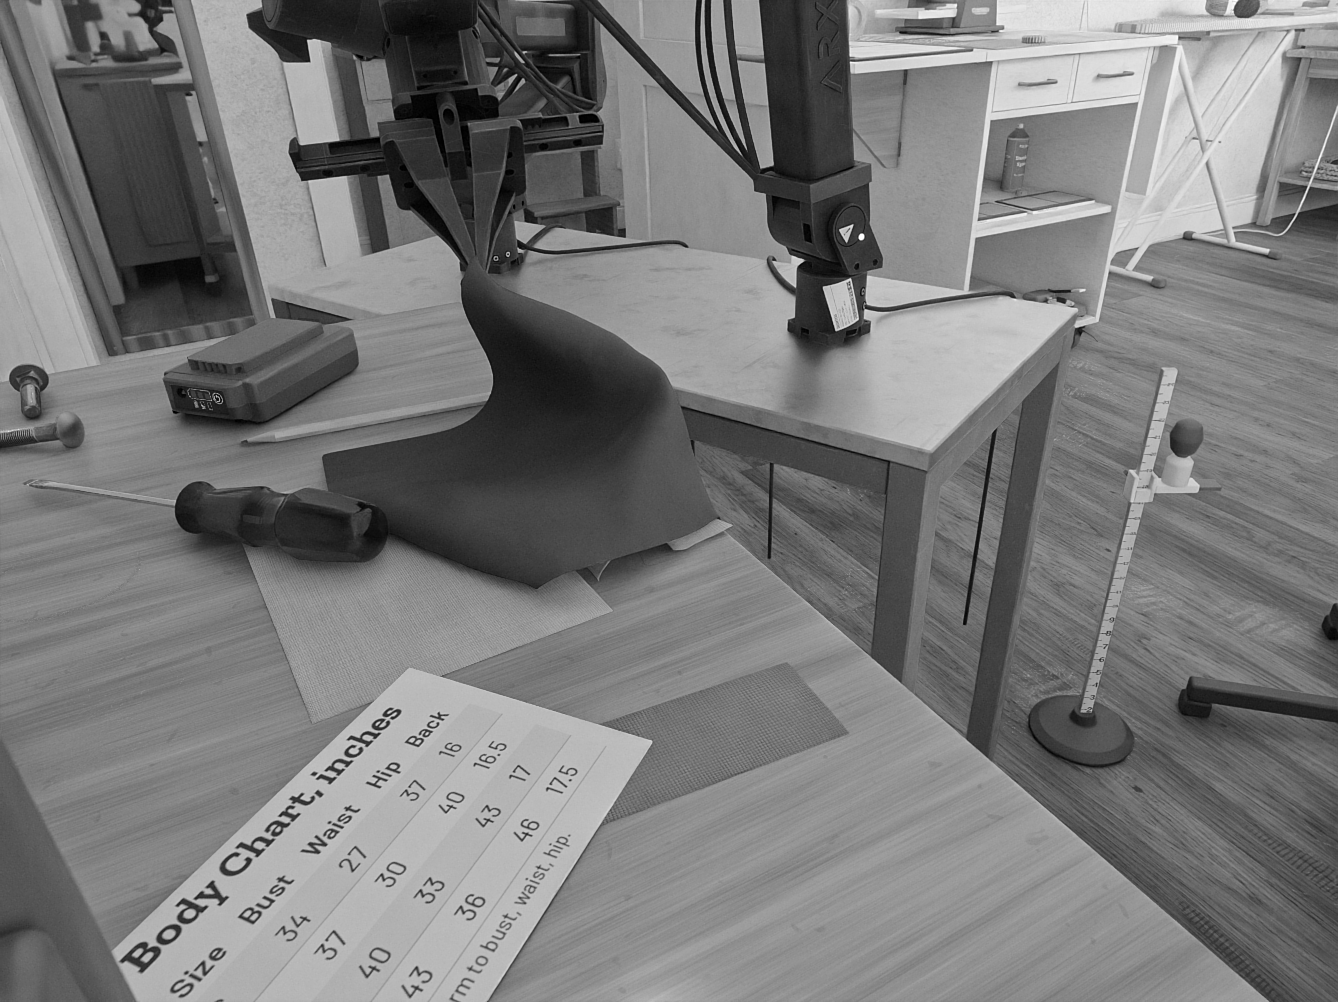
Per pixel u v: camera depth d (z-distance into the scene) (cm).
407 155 49.3
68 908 7.1
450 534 43.8
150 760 34.1
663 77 64.7
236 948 27.1
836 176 72.5
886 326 84.1
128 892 29.1
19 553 46.9
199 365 59.7
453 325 76.0
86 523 49.4
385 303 94.4
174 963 26.7
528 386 54.8
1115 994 25.4
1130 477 128.9
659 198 268.3
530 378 54.1
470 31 53.3
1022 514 96.0
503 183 54.3
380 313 91.9
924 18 271.5
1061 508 213.6
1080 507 213.8
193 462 55.4
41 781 33.3
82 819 31.7
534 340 49.9
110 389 65.9
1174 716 154.1
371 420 59.1
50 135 208.0
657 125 258.3
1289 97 413.5
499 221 53.4
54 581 44.6
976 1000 25.3
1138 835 133.4
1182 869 128.2
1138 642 171.0
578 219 447.8
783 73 69.8
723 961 26.5
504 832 30.5
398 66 51.8
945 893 28.3
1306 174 416.0
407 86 51.1
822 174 72.6
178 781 33.1
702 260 105.1
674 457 46.5
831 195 73.0
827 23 67.4
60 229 218.2
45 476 54.3
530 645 39.3
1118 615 178.2
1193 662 165.7
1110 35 256.2
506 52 90.6
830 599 185.3
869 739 34.0
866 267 77.1
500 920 27.7
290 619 41.3
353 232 247.7
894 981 25.9
